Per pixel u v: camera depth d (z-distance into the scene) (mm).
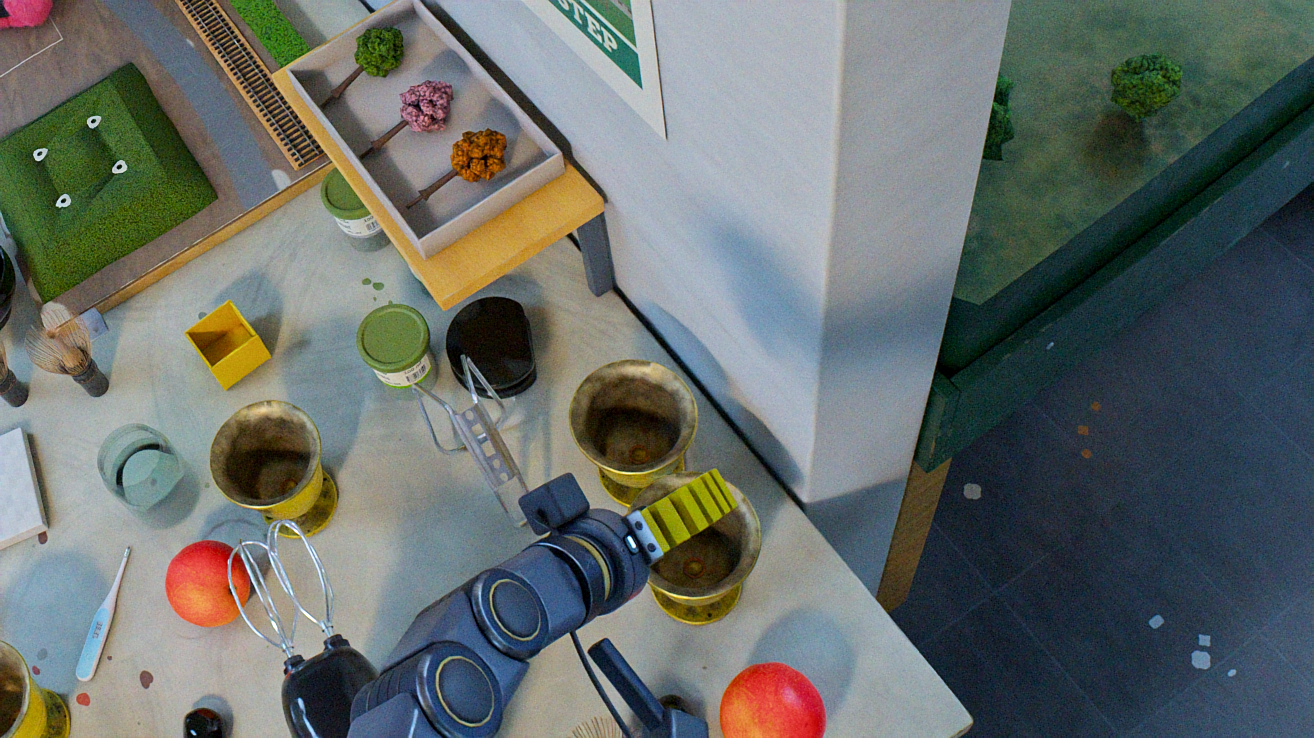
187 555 1067
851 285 739
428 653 516
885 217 701
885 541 1154
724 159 767
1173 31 922
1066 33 966
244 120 1402
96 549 1176
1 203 1451
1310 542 1384
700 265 912
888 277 756
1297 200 1634
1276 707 1299
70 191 1389
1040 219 879
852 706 861
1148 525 1482
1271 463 1457
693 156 813
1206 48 902
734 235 818
